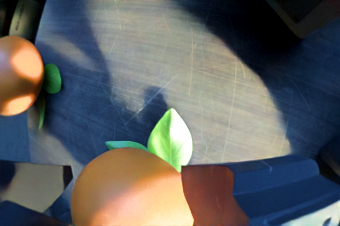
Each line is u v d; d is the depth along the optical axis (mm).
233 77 146
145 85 170
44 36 205
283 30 126
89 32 180
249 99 145
